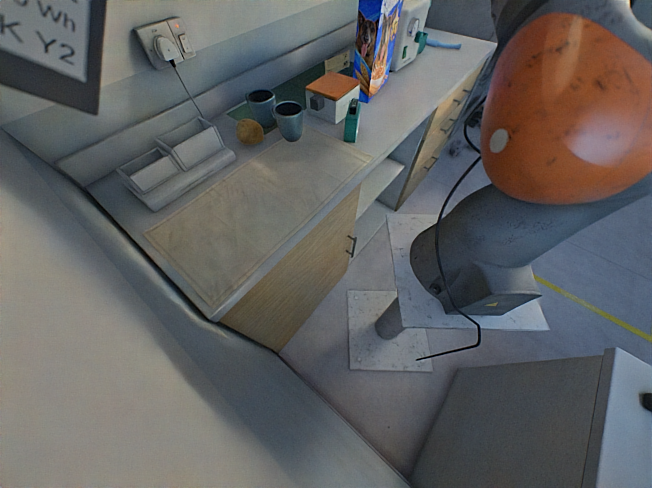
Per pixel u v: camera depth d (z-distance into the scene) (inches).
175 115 28.71
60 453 3.27
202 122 25.61
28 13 7.57
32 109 20.44
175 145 25.28
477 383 37.60
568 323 51.20
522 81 9.74
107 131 25.13
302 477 8.72
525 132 9.47
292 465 8.92
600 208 12.12
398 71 39.50
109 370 5.43
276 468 7.74
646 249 60.85
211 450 5.90
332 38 41.51
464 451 30.68
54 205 12.94
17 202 9.33
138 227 22.53
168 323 11.39
